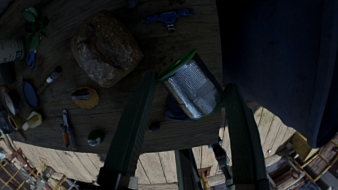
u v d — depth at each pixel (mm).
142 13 239
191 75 98
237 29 345
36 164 1959
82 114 332
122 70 231
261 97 327
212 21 248
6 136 1430
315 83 107
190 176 700
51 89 297
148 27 253
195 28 255
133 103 86
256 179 51
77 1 210
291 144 1607
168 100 313
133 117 78
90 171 1769
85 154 1582
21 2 116
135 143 69
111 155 60
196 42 268
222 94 116
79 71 283
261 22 227
